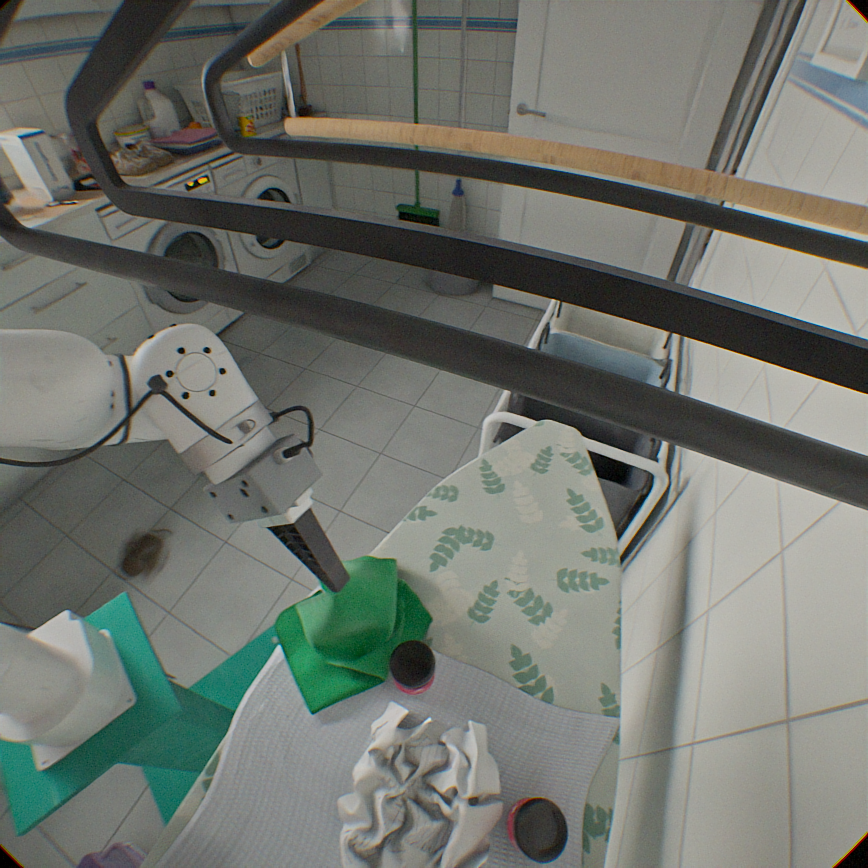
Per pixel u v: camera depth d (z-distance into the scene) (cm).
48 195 145.5
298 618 48.8
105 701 49.2
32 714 42.9
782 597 33.8
